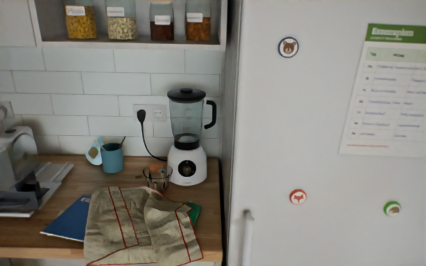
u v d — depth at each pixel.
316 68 0.663
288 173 0.765
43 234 0.964
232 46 0.875
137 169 1.356
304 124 0.714
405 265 0.877
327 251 0.861
